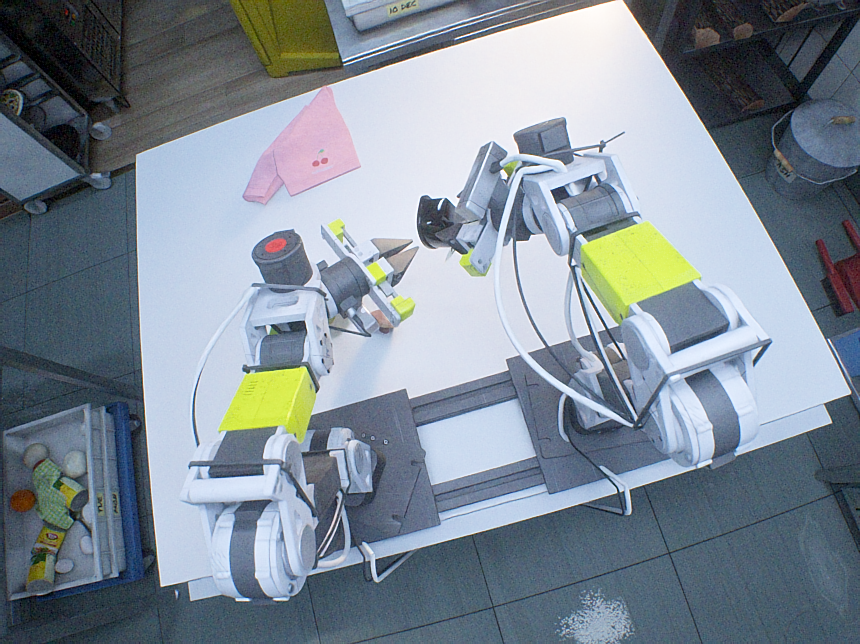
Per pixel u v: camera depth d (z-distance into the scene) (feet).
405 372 2.642
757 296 2.480
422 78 3.288
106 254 6.891
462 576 4.862
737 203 2.662
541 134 1.547
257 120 3.395
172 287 3.050
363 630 4.828
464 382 2.576
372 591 4.940
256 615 5.021
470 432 2.489
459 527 2.360
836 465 4.619
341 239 2.105
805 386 2.301
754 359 1.141
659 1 3.928
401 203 2.986
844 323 5.048
